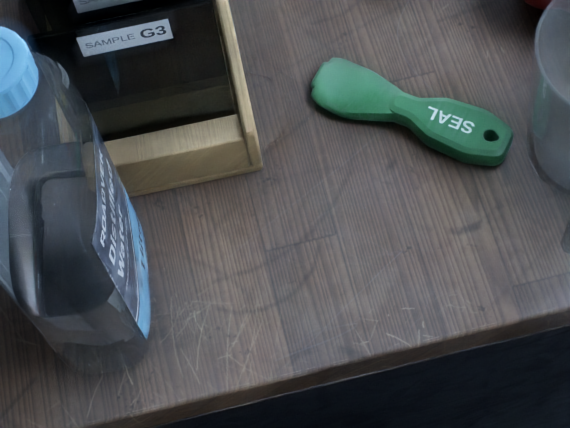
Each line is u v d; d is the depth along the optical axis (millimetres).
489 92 714
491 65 723
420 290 659
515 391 794
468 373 722
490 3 744
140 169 672
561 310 647
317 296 663
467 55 728
